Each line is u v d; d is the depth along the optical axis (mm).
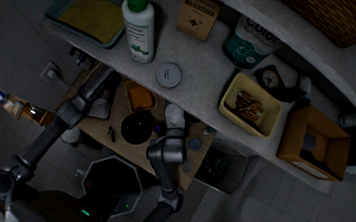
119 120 938
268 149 539
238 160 1546
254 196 1036
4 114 1605
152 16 342
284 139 530
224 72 568
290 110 581
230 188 1330
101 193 1331
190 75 548
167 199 773
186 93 535
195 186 1792
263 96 509
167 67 510
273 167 1026
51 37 612
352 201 441
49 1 497
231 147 1340
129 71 523
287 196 779
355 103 236
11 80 517
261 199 956
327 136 570
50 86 768
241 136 534
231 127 535
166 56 549
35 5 452
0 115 1593
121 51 532
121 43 537
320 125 535
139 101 971
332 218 481
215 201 1489
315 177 538
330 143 565
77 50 792
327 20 202
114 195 1426
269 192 927
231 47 529
